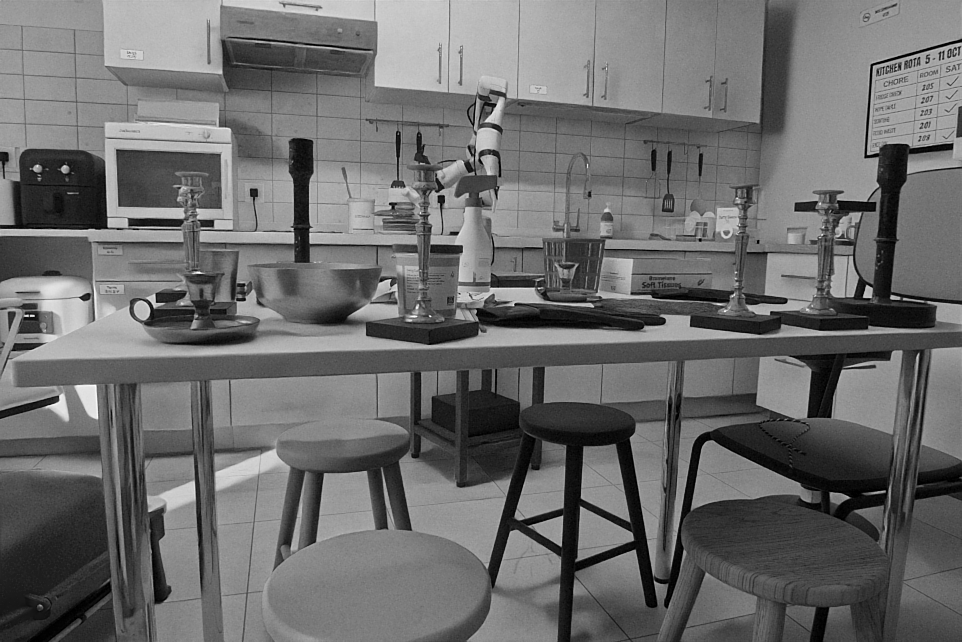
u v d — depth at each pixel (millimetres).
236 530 1810
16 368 524
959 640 1331
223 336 618
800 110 3337
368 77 2819
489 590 725
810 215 3294
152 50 2376
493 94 2320
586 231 3350
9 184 2345
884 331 822
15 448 2337
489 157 2266
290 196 2907
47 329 2296
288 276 730
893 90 2792
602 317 779
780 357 2806
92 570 1142
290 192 2905
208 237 2257
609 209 3267
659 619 1420
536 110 3068
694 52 3058
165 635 1315
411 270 823
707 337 736
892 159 886
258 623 1371
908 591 1533
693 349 722
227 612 1408
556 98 2880
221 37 2362
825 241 848
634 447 2636
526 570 1629
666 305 1005
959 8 2493
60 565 1099
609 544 1779
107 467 604
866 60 2933
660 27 2988
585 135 3299
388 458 1191
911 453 926
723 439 1327
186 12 2394
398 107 3000
